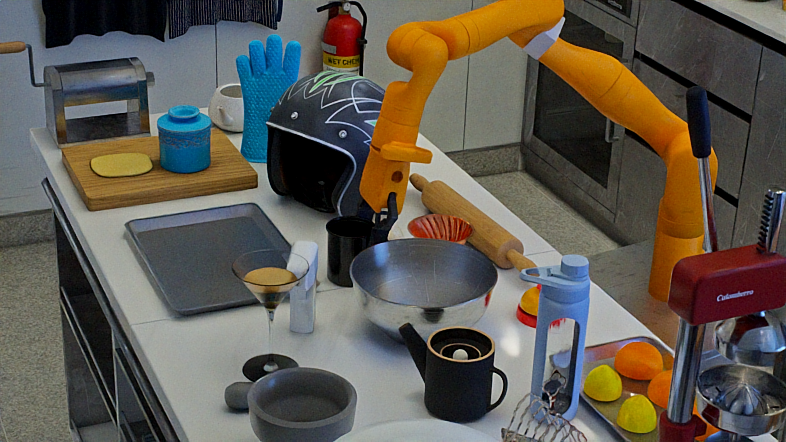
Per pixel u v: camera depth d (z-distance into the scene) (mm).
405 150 2258
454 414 2002
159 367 2121
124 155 2764
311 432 1831
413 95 2258
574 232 4542
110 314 2387
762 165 3690
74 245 2620
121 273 2392
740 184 3792
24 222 4300
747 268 1619
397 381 2108
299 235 2549
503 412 2041
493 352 1992
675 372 1677
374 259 2284
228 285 2364
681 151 2540
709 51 3833
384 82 4617
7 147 4180
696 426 1716
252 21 4298
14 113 4144
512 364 2164
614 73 2496
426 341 2162
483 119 4840
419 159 2270
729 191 3841
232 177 2702
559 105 4872
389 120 2283
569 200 4738
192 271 2405
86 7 4064
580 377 2000
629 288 2721
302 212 2638
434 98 4722
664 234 2625
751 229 3774
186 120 2690
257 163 2843
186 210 2629
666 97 4058
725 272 1608
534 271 1955
